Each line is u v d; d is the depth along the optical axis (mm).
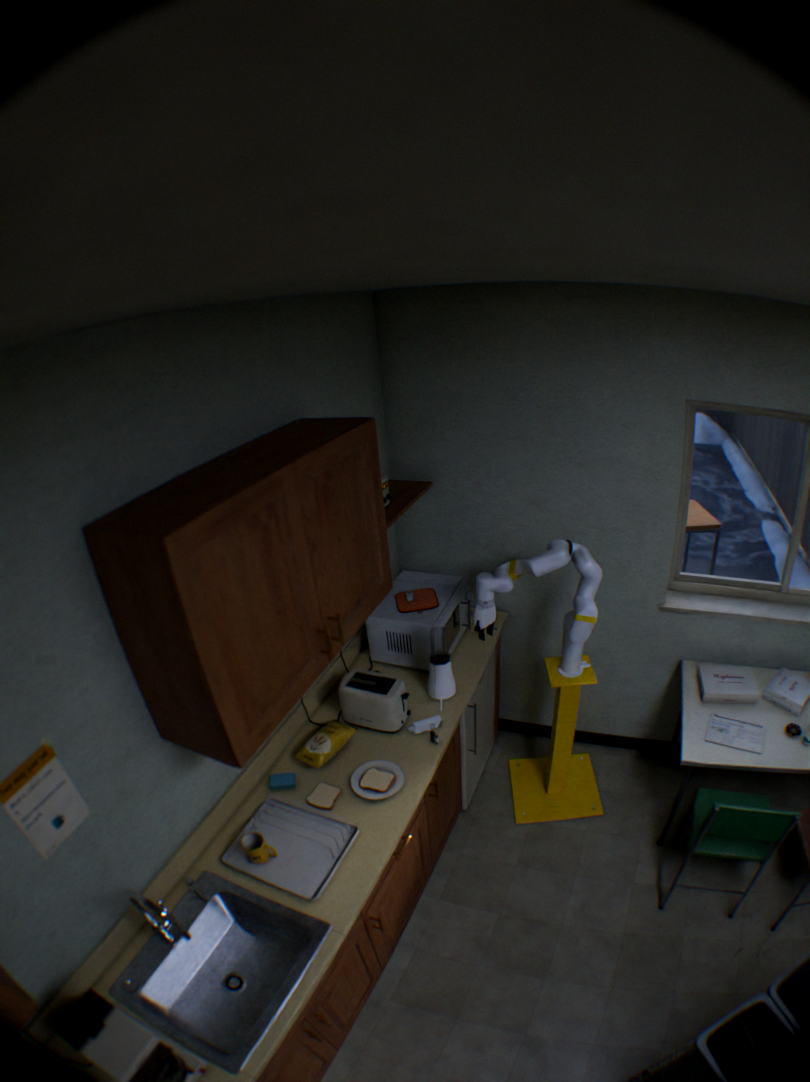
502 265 1082
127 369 1274
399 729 2211
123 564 1195
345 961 1518
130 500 1360
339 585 1842
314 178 236
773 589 2524
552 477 2568
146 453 1391
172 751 1572
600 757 3069
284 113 137
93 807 1256
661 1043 1410
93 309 695
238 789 1871
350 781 1984
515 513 2725
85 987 1078
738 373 1999
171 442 1475
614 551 2607
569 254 777
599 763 3026
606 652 2870
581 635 2293
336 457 1732
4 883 928
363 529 1963
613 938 1979
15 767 1023
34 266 268
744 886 2036
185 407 1505
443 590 2693
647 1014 1566
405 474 2859
